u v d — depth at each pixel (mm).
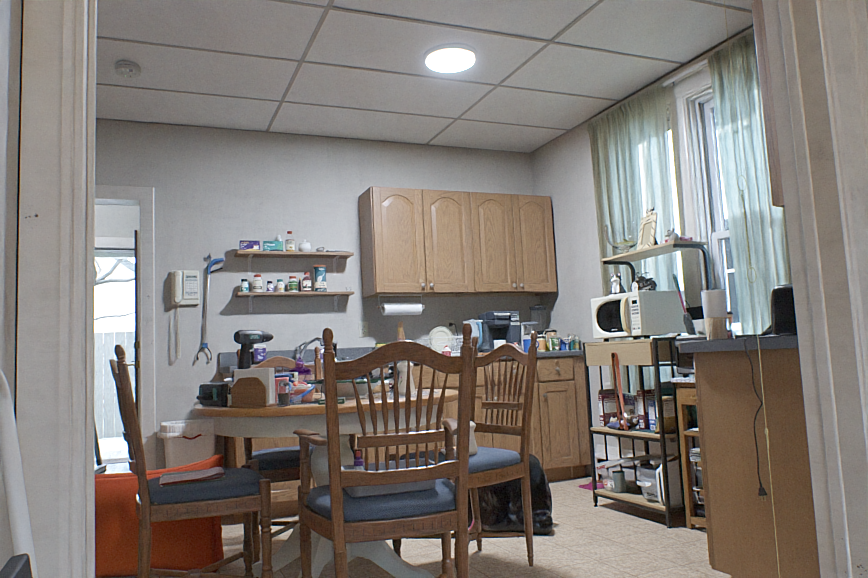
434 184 5371
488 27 3519
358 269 5054
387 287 4784
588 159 4988
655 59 3984
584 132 5032
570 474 4956
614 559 2964
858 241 1831
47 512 1048
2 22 957
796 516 2131
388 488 2092
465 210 5087
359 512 1987
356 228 5084
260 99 4298
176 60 3704
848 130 1867
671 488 3522
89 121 1207
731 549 2371
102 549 2983
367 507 1998
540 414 4805
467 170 5497
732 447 2367
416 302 5200
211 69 3837
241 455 4002
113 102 4231
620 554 3033
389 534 1983
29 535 867
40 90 1111
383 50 3717
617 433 3814
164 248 4554
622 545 3172
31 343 1066
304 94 4265
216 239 4689
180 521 3041
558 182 5354
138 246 5410
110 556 2984
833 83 1863
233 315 4676
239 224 4760
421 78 4111
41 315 1076
